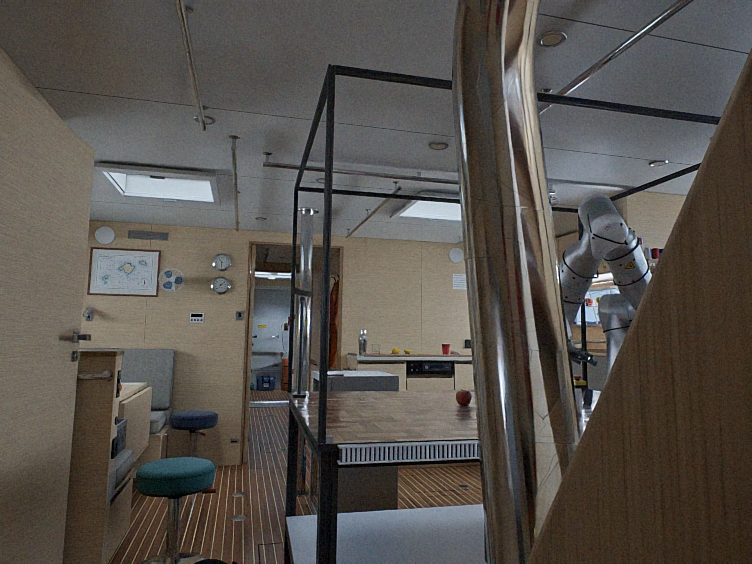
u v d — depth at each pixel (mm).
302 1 1443
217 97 2037
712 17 1486
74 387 2157
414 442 1410
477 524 2409
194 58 1751
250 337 4567
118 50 1708
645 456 89
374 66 1785
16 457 1739
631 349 93
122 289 4293
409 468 4358
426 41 1629
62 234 2013
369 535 2256
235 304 4516
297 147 2566
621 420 95
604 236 1440
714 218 78
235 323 4500
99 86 1961
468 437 1477
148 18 1532
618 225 1418
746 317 72
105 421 2240
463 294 5065
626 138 2388
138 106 2129
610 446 98
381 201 3569
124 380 4103
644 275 1575
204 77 1880
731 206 75
